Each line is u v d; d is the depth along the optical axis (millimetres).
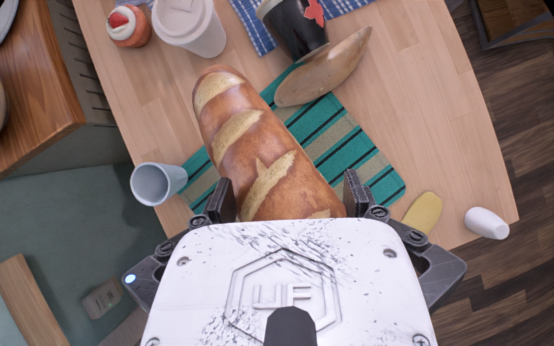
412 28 439
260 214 187
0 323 485
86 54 650
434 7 429
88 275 780
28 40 496
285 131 211
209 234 123
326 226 119
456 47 434
